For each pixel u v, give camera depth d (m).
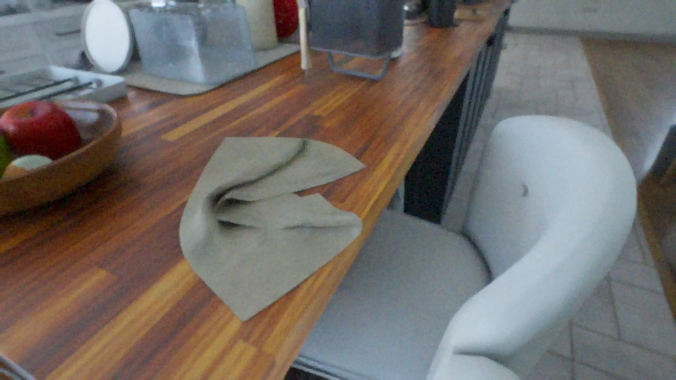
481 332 0.288
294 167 0.451
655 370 1.140
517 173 0.579
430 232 0.728
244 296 0.286
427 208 1.487
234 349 0.250
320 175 0.435
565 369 1.148
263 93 0.685
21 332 0.264
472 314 0.300
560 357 1.182
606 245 0.301
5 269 0.317
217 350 0.250
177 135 0.538
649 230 1.687
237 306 0.278
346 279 0.620
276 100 0.653
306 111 0.607
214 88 0.708
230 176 0.429
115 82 0.698
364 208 0.381
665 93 3.166
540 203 0.485
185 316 0.273
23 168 0.367
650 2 4.499
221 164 0.461
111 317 0.274
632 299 1.366
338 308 0.573
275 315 0.272
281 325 0.265
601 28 4.839
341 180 0.427
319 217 0.349
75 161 0.361
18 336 0.262
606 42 4.768
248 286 0.295
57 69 0.760
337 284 0.337
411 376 0.493
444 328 0.543
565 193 0.394
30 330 0.266
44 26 1.778
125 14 0.737
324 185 0.419
